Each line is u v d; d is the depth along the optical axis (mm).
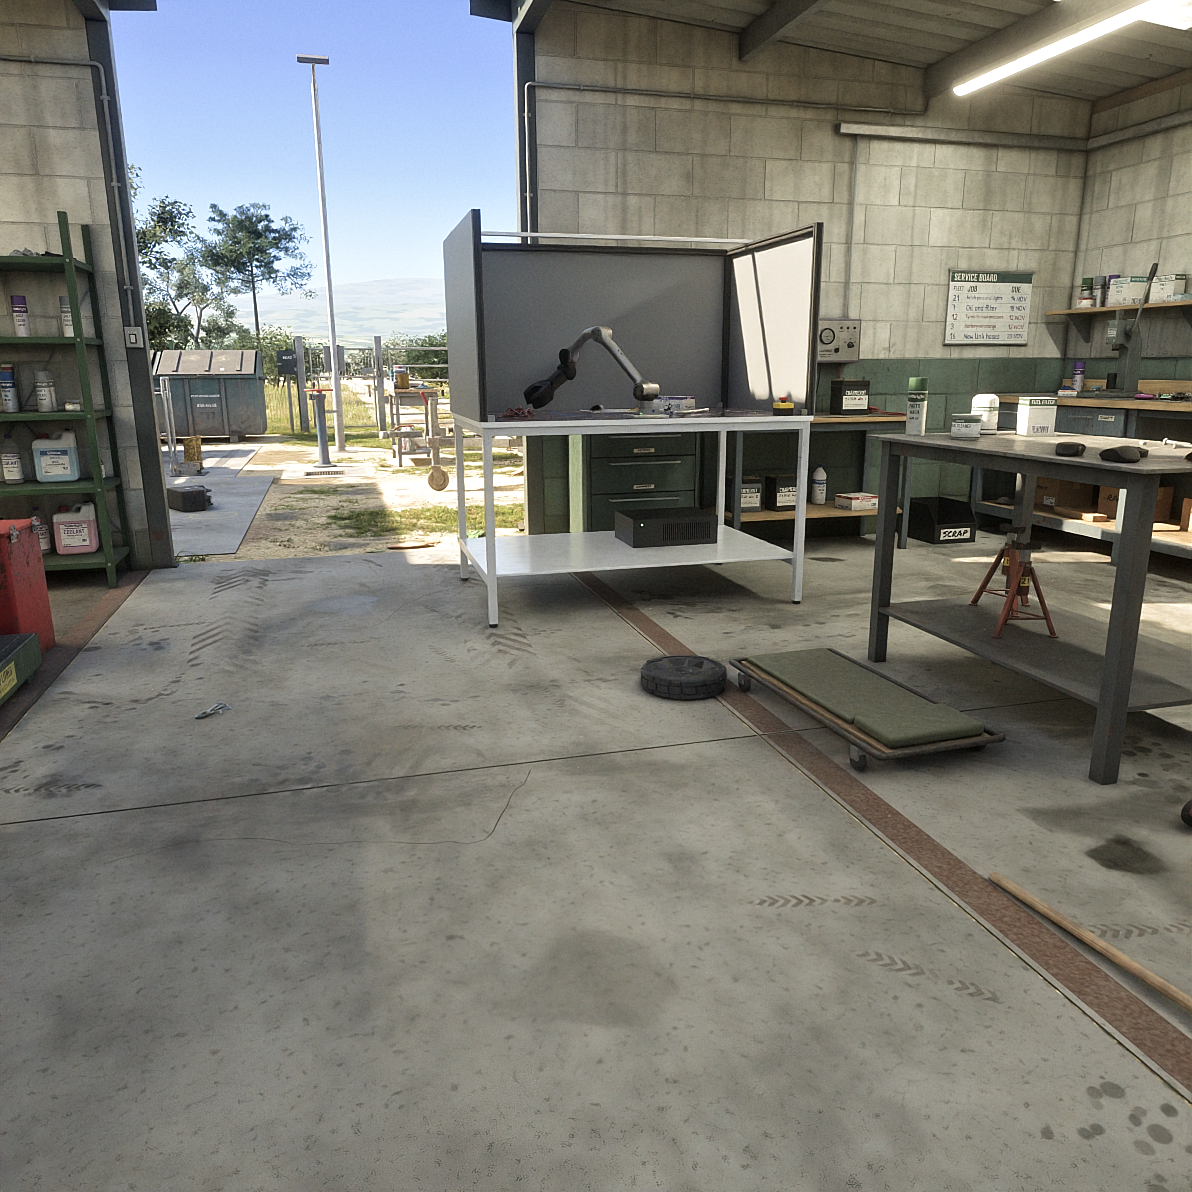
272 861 2115
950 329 5990
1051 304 6164
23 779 2546
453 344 4390
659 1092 1434
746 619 4118
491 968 1733
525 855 2135
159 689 3258
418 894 1979
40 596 3664
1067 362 6268
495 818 2311
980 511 6223
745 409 4784
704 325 4955
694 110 5254
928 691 3194
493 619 3997
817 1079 1458
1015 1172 1287
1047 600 4420
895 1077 1461
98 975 1719
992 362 6146
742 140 5362
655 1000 1643
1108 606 4303
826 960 1751
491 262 4593
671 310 4889
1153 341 5602
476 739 2804
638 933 1838
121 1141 1348
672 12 5002
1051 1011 1608
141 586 4813
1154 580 4817
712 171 5358
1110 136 5728
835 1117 1384
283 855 2140
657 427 3990
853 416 5375
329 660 3572
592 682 3305
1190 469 2253
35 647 3392
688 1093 1432
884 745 2545
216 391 14123
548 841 2197
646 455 5170
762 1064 1490
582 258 4705
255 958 1766
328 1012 1617
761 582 4822
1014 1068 1478
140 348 4958
